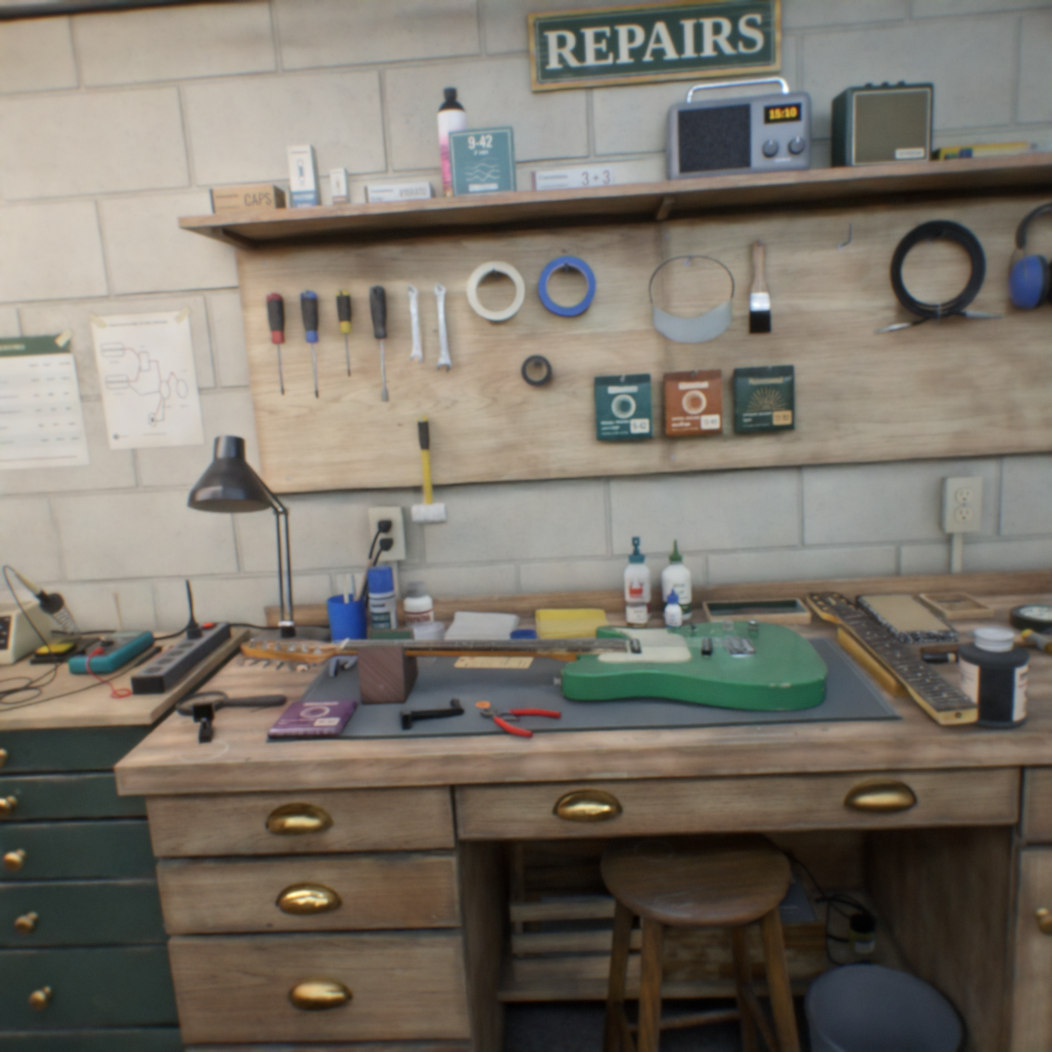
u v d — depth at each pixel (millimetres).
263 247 1814
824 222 1722
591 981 1760
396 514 1872
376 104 1750
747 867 1428
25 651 1837
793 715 1312
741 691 1320
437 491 1895
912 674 1341
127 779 1294
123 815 1548
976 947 1438
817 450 1808
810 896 1785
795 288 1749
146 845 1557
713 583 1905
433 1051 1393
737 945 1616
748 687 1316
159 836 1343
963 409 1778
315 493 1909
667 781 1285
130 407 1890
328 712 1390
